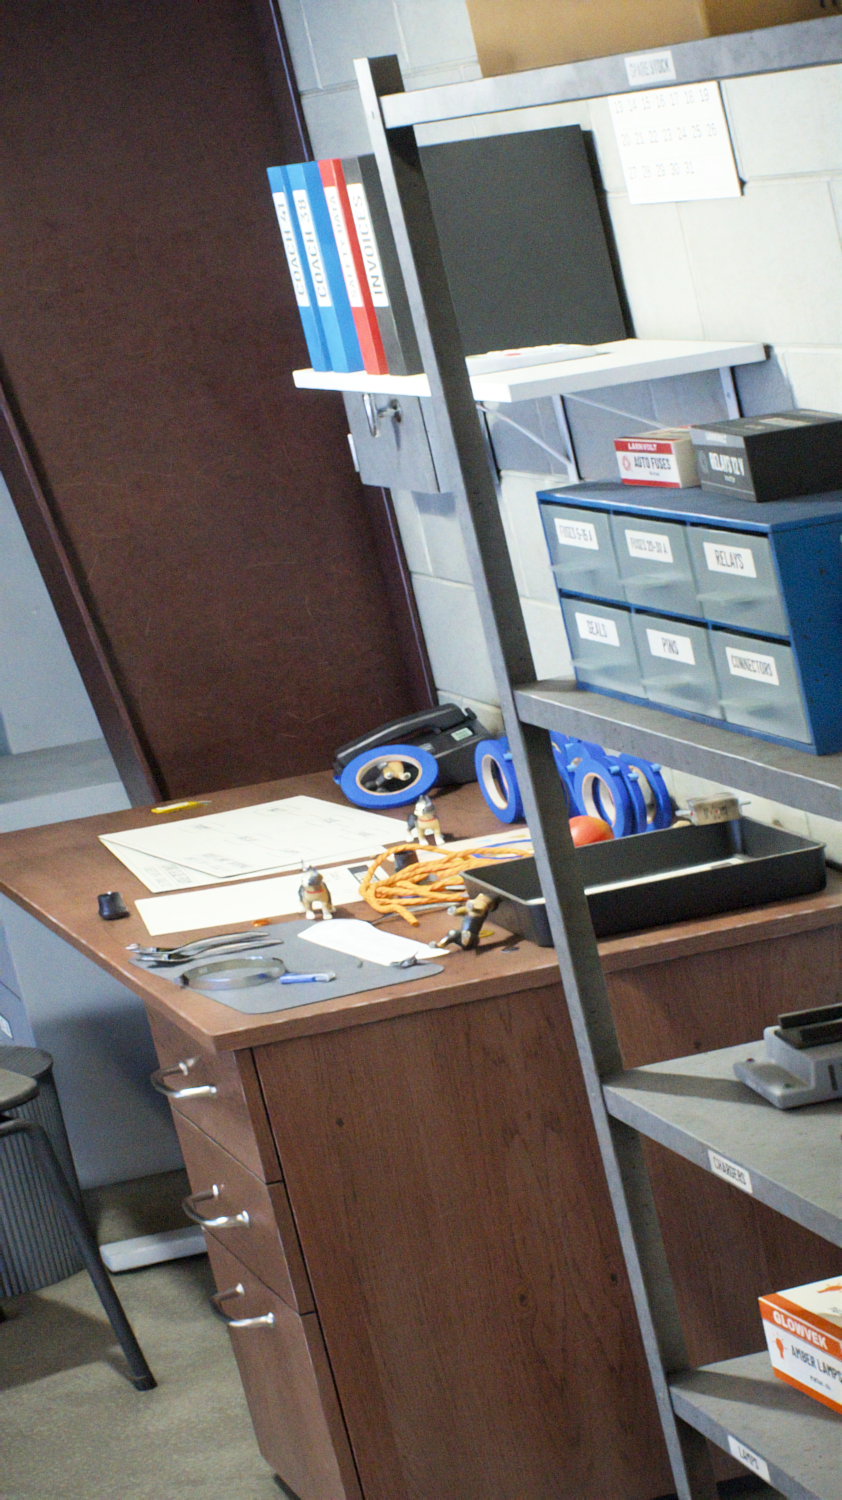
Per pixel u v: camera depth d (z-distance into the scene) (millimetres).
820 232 3657
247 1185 3895
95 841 4940
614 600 3009
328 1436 3869
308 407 5375
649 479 3011
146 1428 4518
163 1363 4759
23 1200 5137
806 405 3815
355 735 5470
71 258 5248
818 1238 3982
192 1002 3908
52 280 5245
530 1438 3926
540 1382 3919
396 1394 3876
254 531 5382
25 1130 4580
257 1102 3787
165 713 5387
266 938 4164
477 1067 3845
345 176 4134
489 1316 3892
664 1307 3359
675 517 2814
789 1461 3106
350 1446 3882
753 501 2794
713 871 3940
